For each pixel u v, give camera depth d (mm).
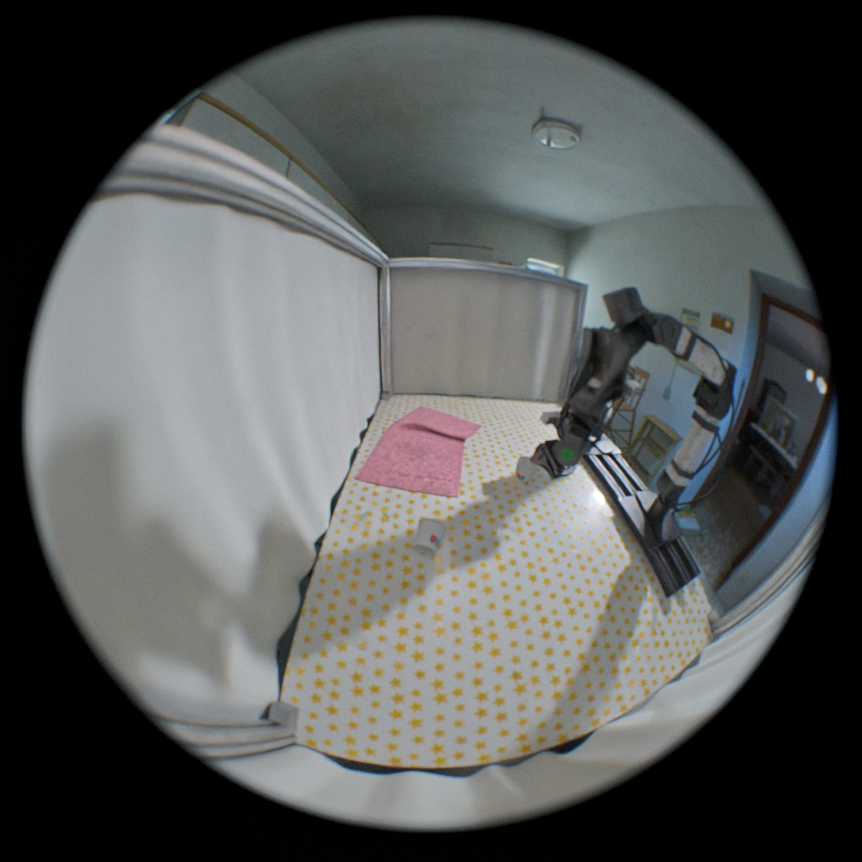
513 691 194
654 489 1478
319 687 185
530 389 1200
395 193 1905
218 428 205
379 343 1058
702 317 841
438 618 334
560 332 1039
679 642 135
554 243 2538
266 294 256
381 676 227
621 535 453
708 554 744
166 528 111
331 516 771
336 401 580
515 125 577
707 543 830
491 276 923
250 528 253
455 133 780
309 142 683
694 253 674
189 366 153
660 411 1477
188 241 97
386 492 621
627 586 323
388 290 919
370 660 252
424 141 901
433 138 859
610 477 618
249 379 263
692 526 1033
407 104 459
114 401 63
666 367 1363
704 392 277
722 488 1270
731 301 495
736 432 777
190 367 155
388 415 1008
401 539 493
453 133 782
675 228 737
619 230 1457
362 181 1521
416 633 307
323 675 209
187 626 87
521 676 217
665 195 550
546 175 1140
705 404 277
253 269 216
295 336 382
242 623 181
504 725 135
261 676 145
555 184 1248
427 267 917
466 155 1079
